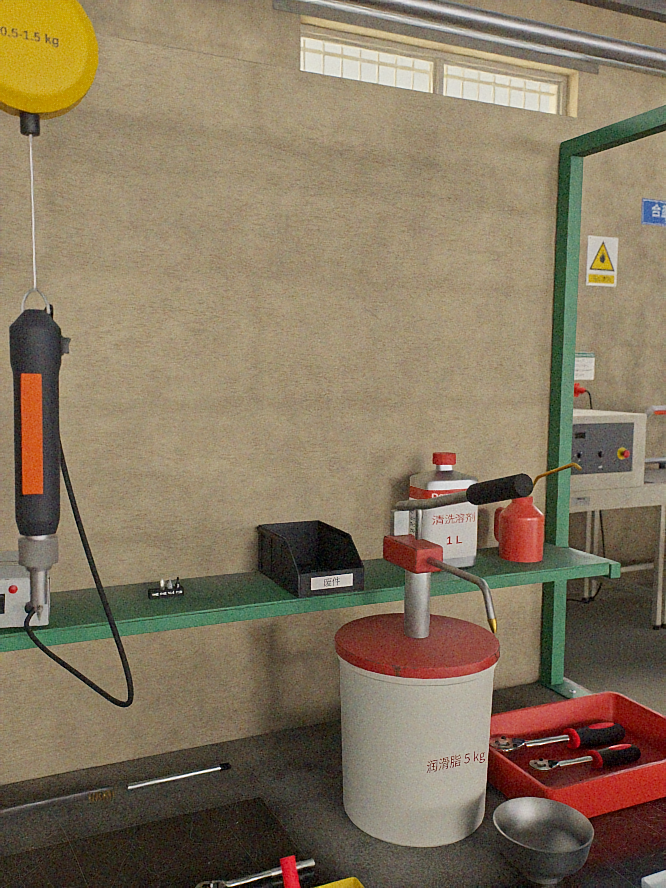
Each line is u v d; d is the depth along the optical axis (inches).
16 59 26.01
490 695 41.88
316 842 40.74
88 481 46.60
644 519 215.11
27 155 43.83
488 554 56.46
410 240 53.97
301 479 52.15
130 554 47.96
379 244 53.04
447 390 56.19
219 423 49.55
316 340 51.76
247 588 47.27
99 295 45.98
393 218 53.30
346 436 53.23
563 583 60.26
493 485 35.93
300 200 50.50
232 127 48.34
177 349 48.08
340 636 43.15
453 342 56.05
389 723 39.91
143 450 47.76
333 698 54.50
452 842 40.76
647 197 205.99
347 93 51.21
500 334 57.63
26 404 26.67
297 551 52.10
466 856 39.77
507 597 59.89
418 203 53.98
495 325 57.39
